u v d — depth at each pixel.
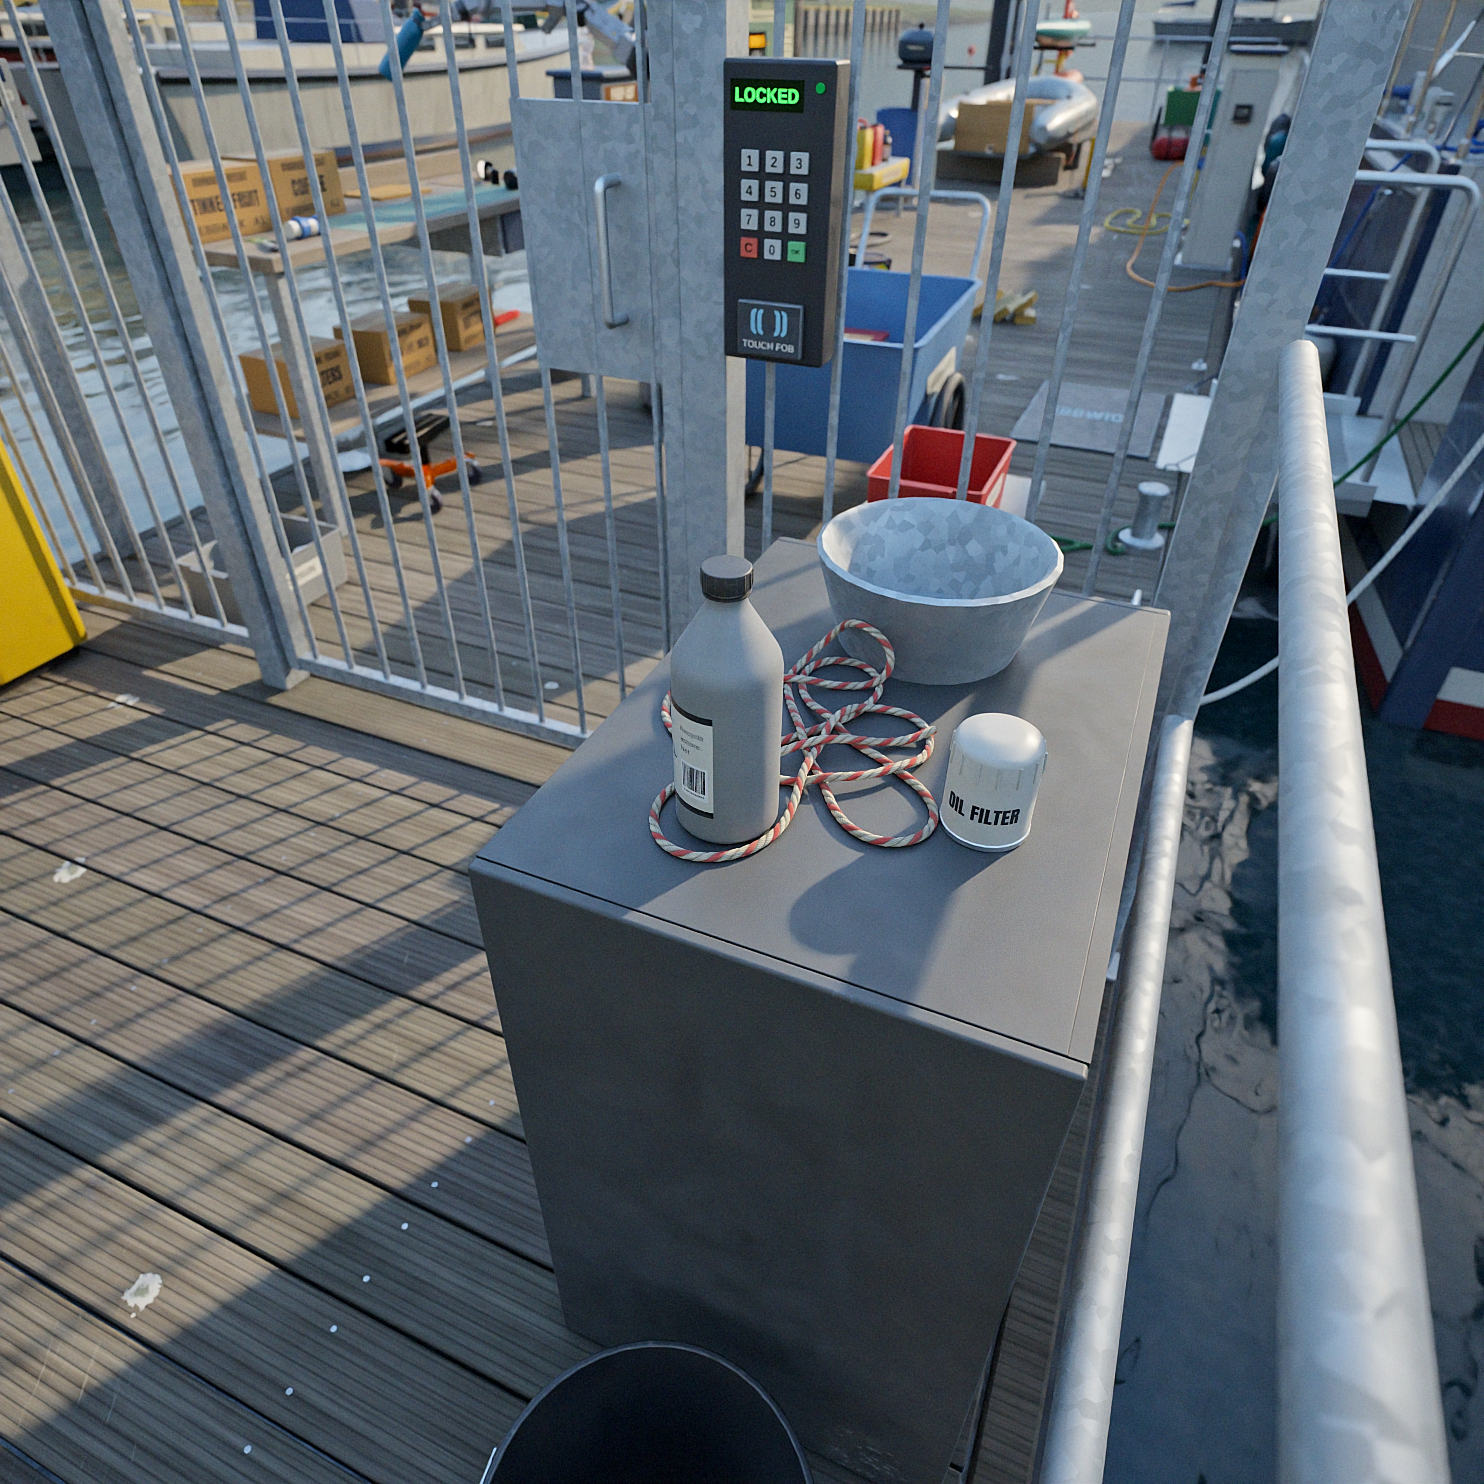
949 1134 0.749
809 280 1.407
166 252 1.928
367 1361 1.280
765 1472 1.039
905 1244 0.859
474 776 2.253
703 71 1.347
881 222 8.139
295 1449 1.201
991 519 1.131
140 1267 1.373
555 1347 1.294
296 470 2.128
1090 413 4.273
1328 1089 0.359
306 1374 1.267
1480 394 3.095
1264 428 1.222
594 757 0.937
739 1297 1.050
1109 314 5.719
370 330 3.428
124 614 2.840
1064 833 0.854
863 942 0.753
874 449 2.959
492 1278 1.364
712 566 0.731
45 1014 1.715
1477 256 3.886
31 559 2.458
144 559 2.534
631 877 0.808
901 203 8.295
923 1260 0.861
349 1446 1.204
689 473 1.699
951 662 1.014
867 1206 0.850
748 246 1.410
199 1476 1.178
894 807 0.881
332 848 2.057
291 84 1.642
